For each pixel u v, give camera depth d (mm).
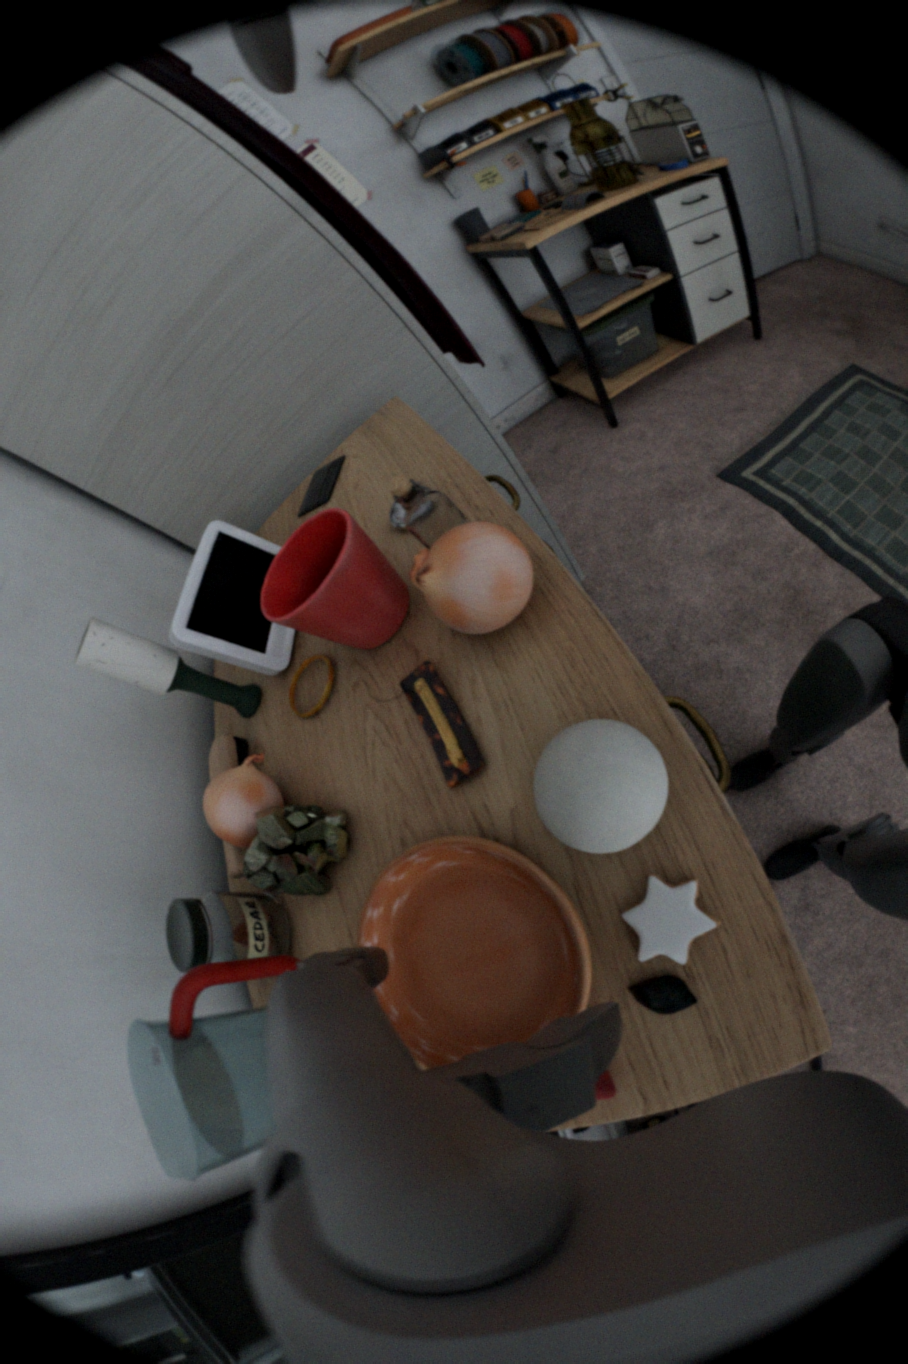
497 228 766
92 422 418
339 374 518
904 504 618
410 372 547
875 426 672
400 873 261
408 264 430
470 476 367
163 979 297
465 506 357
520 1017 197
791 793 729
